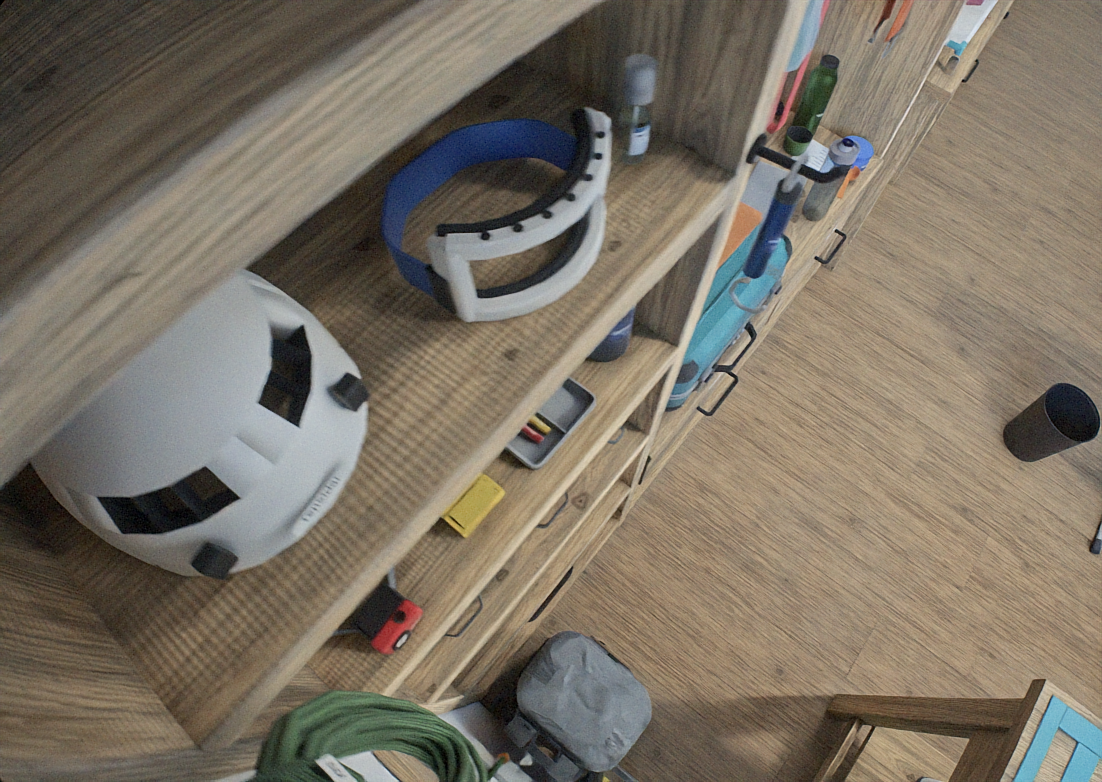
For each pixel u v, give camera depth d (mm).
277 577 379
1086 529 1846
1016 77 2936
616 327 730
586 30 522
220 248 156
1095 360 2141
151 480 285
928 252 2364
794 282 1671
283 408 433
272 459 313
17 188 131
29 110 146
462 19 175
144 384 281
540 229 391
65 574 371
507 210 517
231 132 139
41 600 319
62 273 123
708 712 1635
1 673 233
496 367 448
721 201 543
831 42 1578
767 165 1715
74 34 162
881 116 1643
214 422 292
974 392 2079
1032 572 1789
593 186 407
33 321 122
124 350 148
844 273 2311
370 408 433
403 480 409
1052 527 1853
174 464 286
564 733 1072
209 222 148
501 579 1014
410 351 454
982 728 972
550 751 1593
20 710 225
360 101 164
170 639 360
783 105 1781
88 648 322
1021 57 3030
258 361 314
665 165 541
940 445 1989
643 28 481
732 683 1669
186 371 289
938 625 1727
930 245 2381
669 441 1464
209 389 293
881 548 1836
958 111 2777
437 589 682
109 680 314
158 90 145
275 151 152
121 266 134
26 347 124
